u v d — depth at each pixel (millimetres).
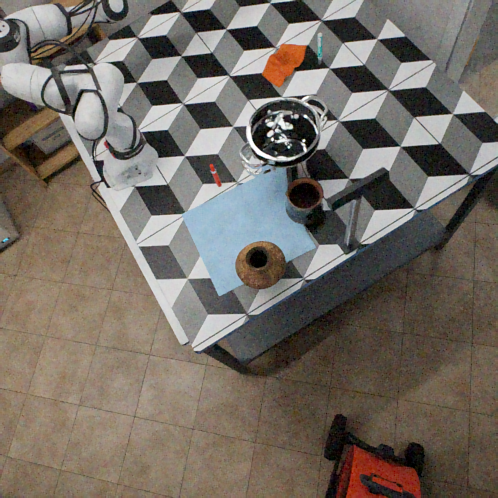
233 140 1631
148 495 2130
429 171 1467
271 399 2185
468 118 1508
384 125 1551
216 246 1497
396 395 2100
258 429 2149
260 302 1412
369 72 1633
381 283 2286
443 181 1448
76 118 1293
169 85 1765
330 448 1892
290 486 2045
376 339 2199
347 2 1759
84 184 2791
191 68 1776
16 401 2392
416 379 2109
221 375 2262
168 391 2279
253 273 1319
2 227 2563
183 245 1522
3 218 2661
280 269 1329
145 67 1816
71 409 2329
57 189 2811
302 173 1419
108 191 1649
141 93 1774
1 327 2553
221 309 1425
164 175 1629
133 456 2201
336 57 1679
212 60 1772
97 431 2270
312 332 2260
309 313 2060
